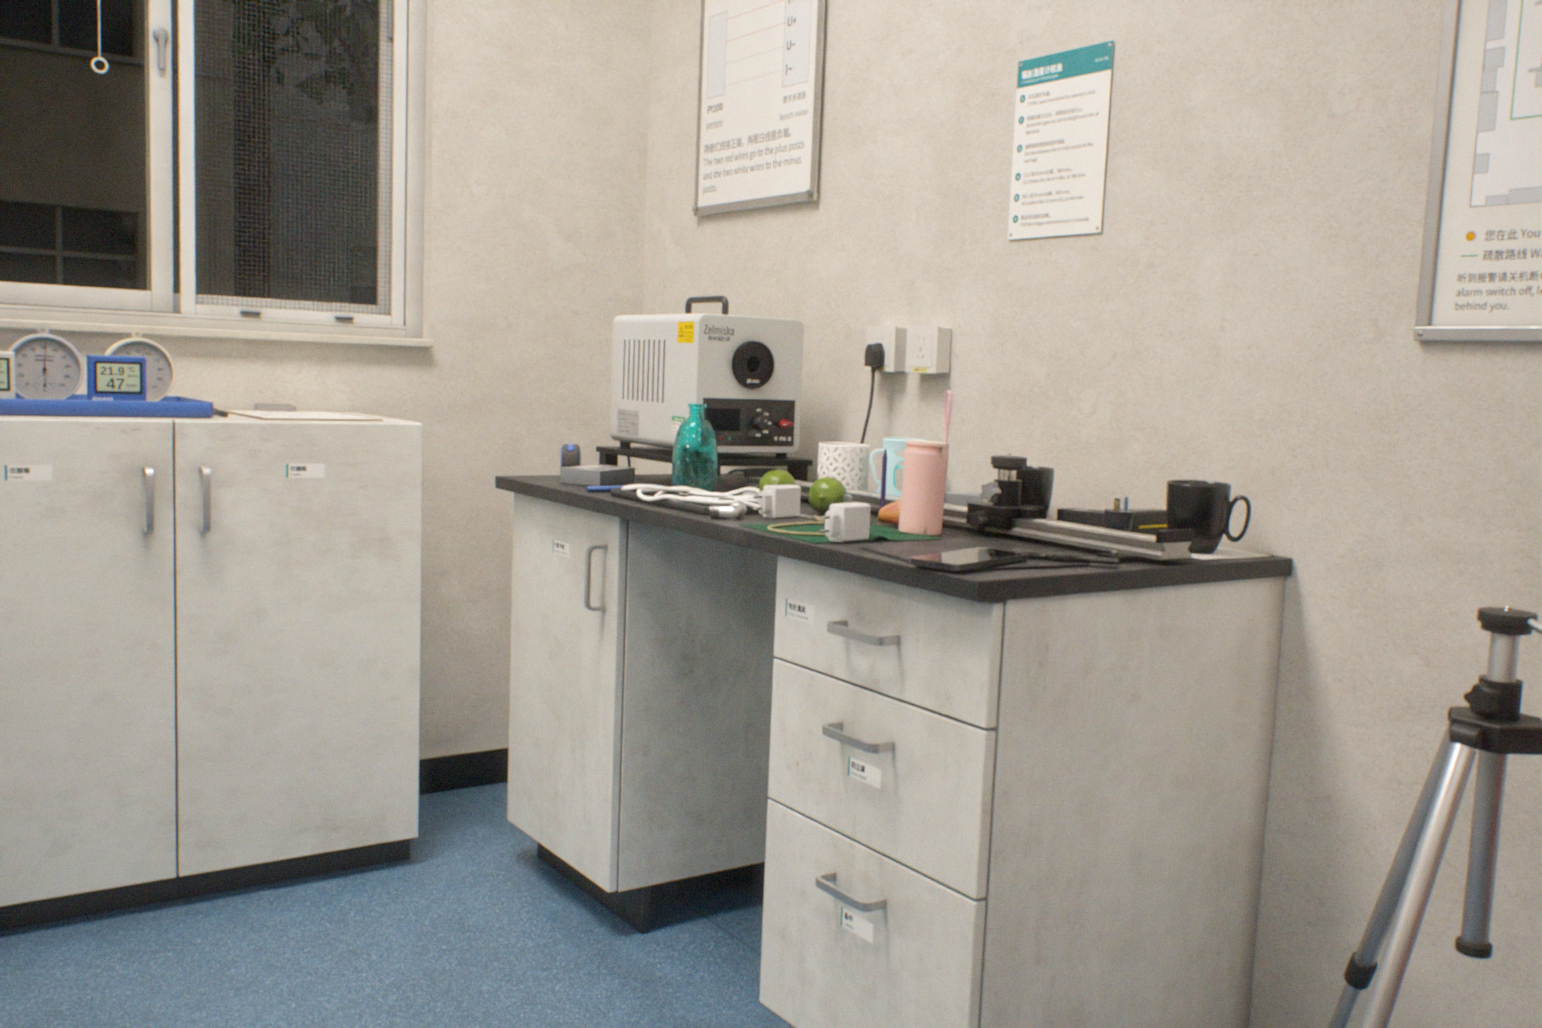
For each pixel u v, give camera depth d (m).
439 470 3.154
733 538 1.987
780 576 1.952
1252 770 1.919
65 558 2.326
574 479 2.576
